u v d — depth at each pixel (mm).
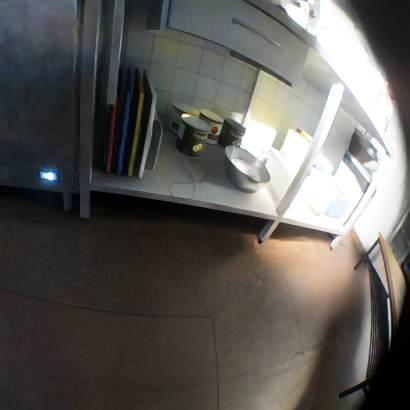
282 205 738
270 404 401
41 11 373
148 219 957
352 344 419
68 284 720
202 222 976
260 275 786
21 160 691
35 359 533
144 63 1021
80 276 746
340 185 880
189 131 896
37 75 496
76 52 472
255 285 751
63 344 580
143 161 757
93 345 589
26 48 441
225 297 717
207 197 784
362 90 347
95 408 456
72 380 507
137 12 823
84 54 475
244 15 310
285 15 257
